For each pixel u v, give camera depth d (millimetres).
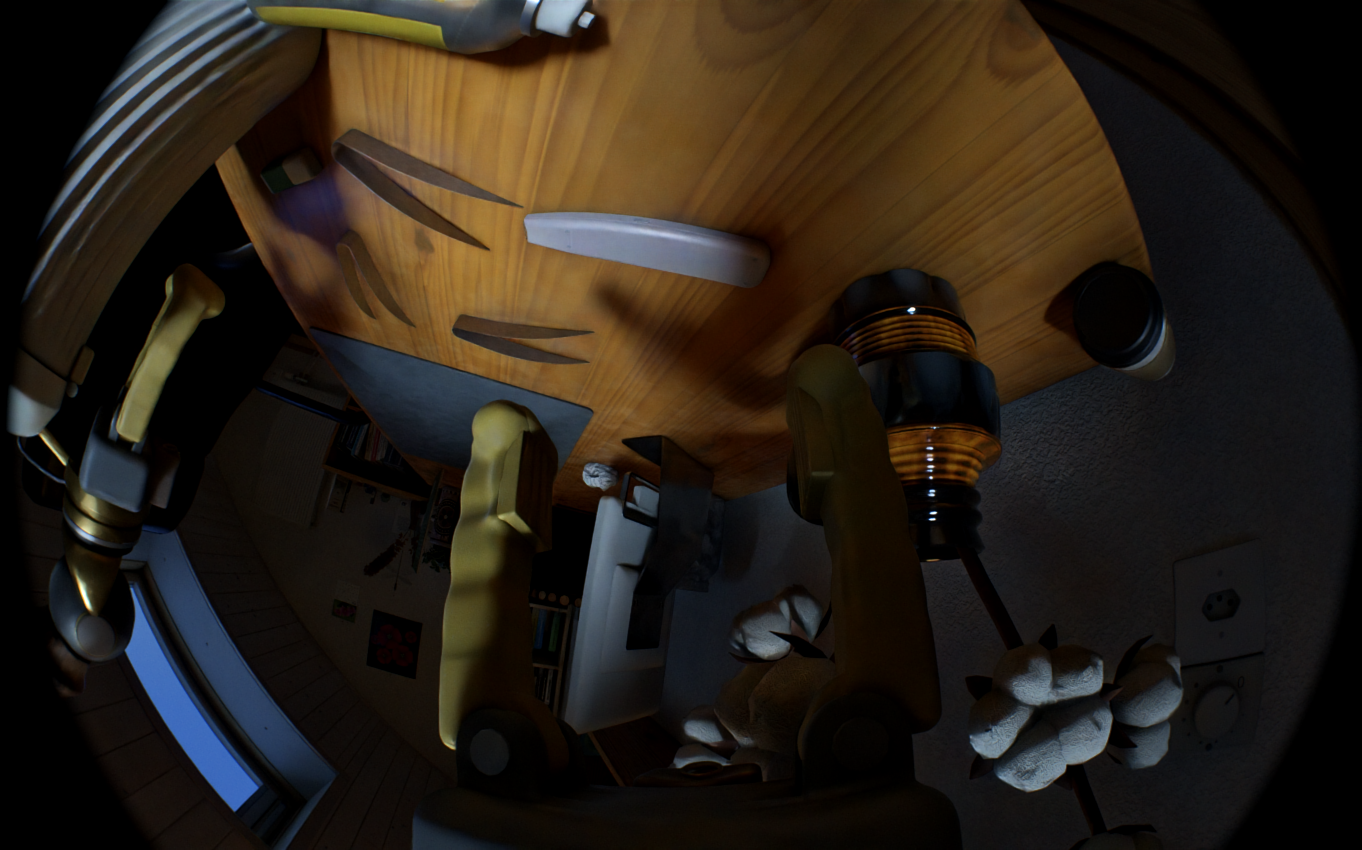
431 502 889
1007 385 280
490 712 56
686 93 128
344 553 1662
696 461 555
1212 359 123
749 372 336
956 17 67
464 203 187
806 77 113
